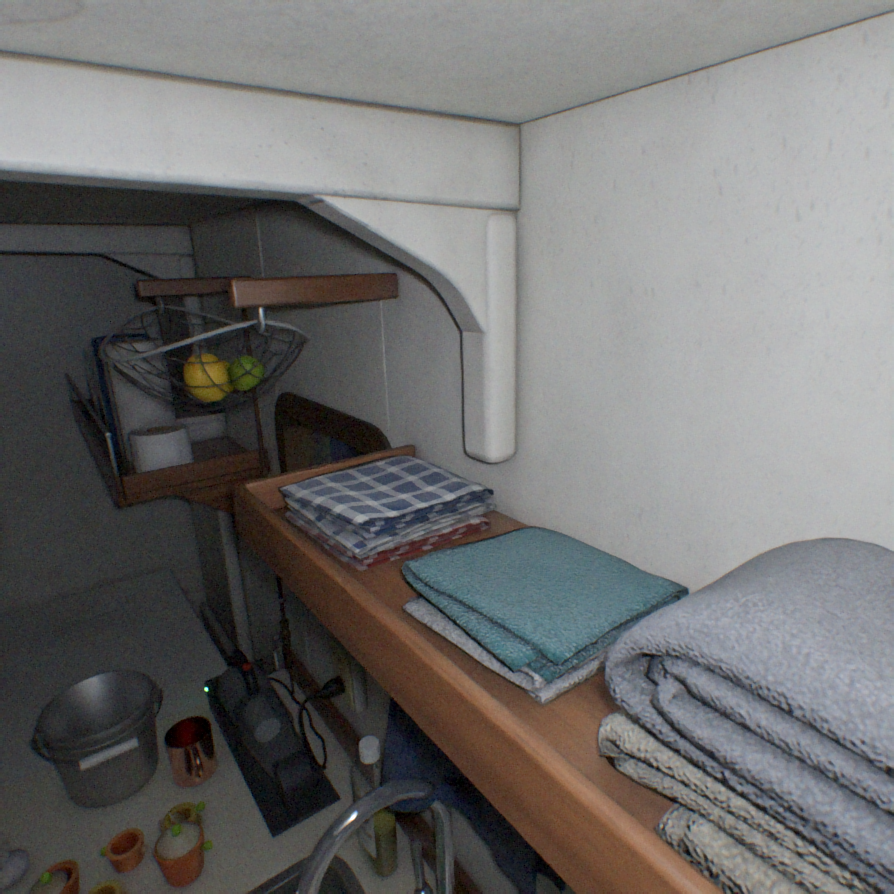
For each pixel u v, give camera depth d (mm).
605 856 244
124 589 1956
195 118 363
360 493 585
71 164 333
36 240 1241
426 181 464
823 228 339
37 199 885
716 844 250
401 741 750
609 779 305
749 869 240
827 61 322
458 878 881
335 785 1125
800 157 342
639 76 389
